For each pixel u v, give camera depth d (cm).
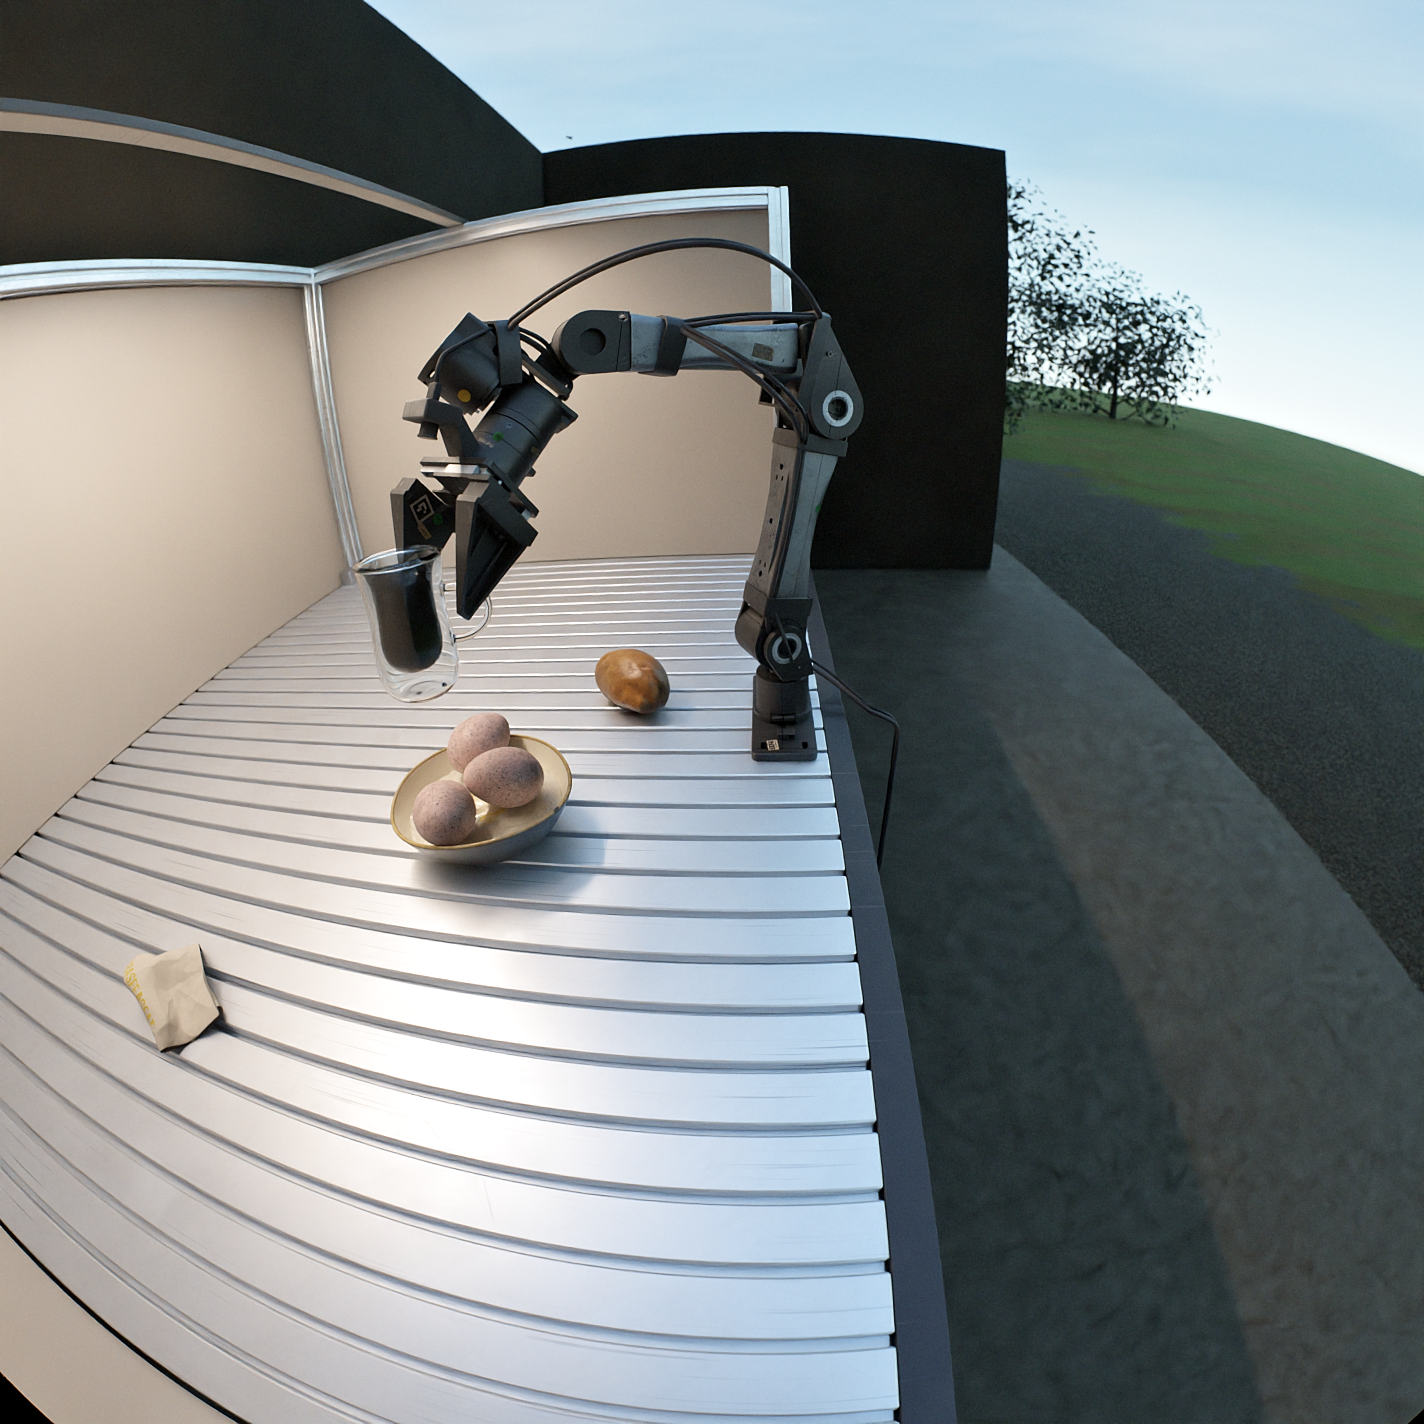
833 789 65.1
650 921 49.3
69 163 39.7
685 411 124.8
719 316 49.8
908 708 238.7
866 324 317.3
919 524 372.5
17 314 39.3
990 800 186.4
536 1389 16.8
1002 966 130.6
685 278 111.5
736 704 80.6
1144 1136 84.6
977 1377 50.7
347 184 64.5
